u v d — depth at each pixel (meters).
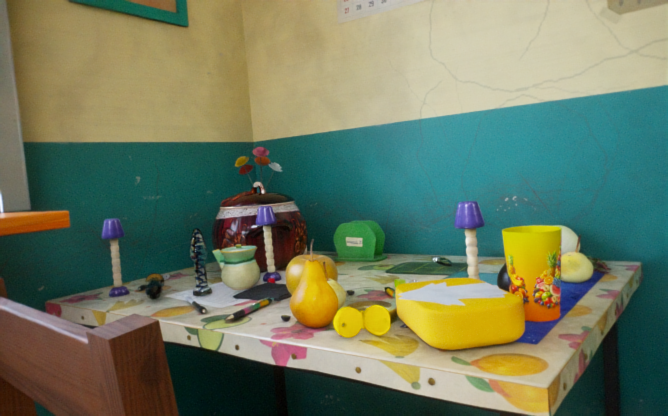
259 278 1.138
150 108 1.447
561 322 0.735
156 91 1.462
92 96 1.318
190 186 1.547
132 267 1.397
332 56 1.523
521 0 1.194
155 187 1.455
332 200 1.577
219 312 0.940
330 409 1.668
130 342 0.335
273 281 1.135
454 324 0.641
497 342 0.654
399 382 0.637
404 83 1.393
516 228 0.801
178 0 1.506
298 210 1.347
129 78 1.399
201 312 0.935
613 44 1.094
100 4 1.322
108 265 1.344
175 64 1.513
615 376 1.082
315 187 1.611
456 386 0.593
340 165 1.546
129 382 0.335
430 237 1.394
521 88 1.214
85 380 0.395
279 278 1.186
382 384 0.652
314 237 1.634
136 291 1.189
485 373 0.579
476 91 1.278
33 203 1.205
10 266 1.165
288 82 1.632
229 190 1.663
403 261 1.308
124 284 1.288
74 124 1.282
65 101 1.266
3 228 0.810
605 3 1.095
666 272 1.079
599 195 1.139
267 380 1.781
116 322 0.358
